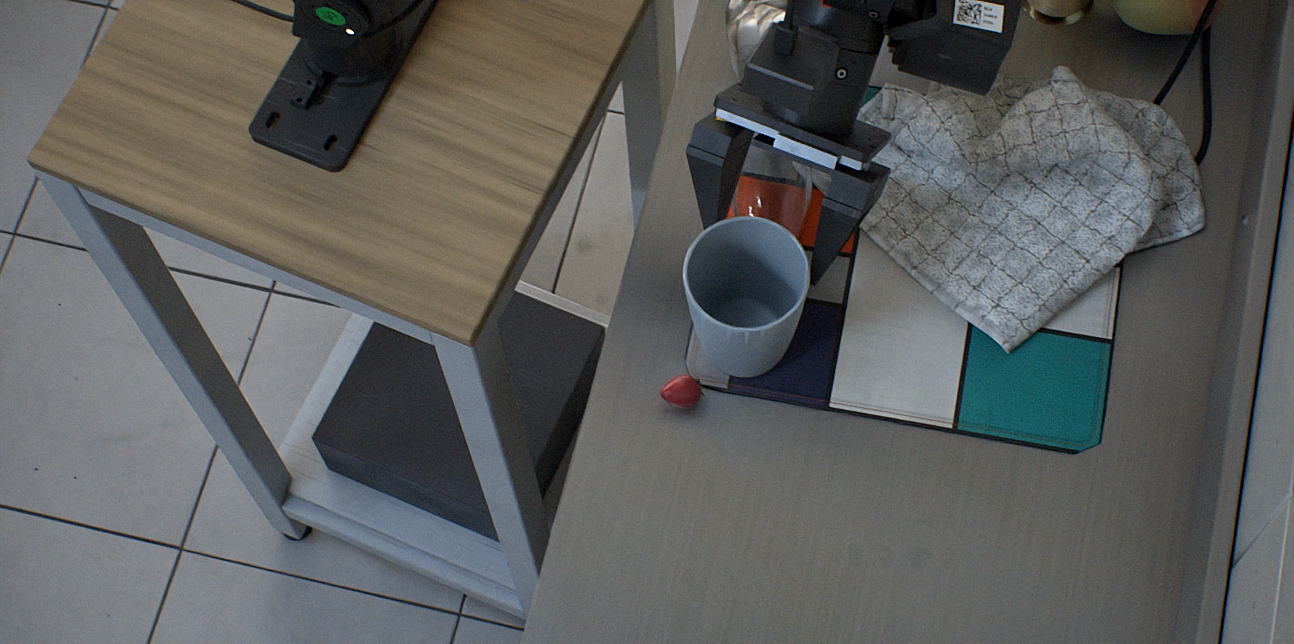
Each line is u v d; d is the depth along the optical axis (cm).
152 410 236.3
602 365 138.1
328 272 141.7
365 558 228.6
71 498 232.2
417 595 226.7
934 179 142.1
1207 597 122.6
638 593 131.7
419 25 148.4
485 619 225.6
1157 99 141.8
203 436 234.8
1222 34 147.2
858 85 123.6
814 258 129.0
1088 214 138.3
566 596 131.7
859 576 131.8
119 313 241.3
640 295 140.1
